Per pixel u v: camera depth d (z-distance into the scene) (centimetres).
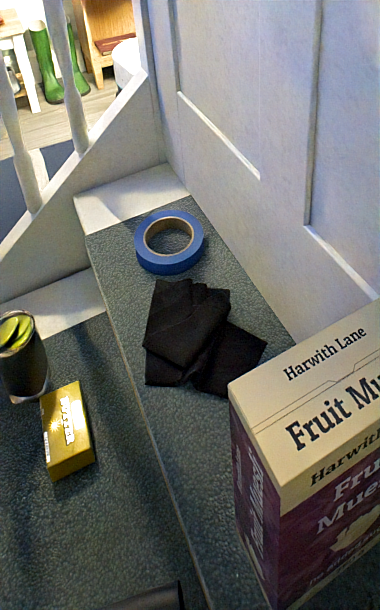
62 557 58.5
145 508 62.2
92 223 82.9
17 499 64.0
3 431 71.5
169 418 53.9
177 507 47.5
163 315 64.8
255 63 53.3
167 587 53.2
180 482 48.5
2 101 78.2
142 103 89.8
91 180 91.3
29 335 70.3
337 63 40.1
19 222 91.8
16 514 62.5
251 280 69.6
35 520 61.9
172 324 63.6
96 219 83.7
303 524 33.0
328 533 36.0
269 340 61.3
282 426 31.9
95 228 81.7
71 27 246.1
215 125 69.0
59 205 90.2
